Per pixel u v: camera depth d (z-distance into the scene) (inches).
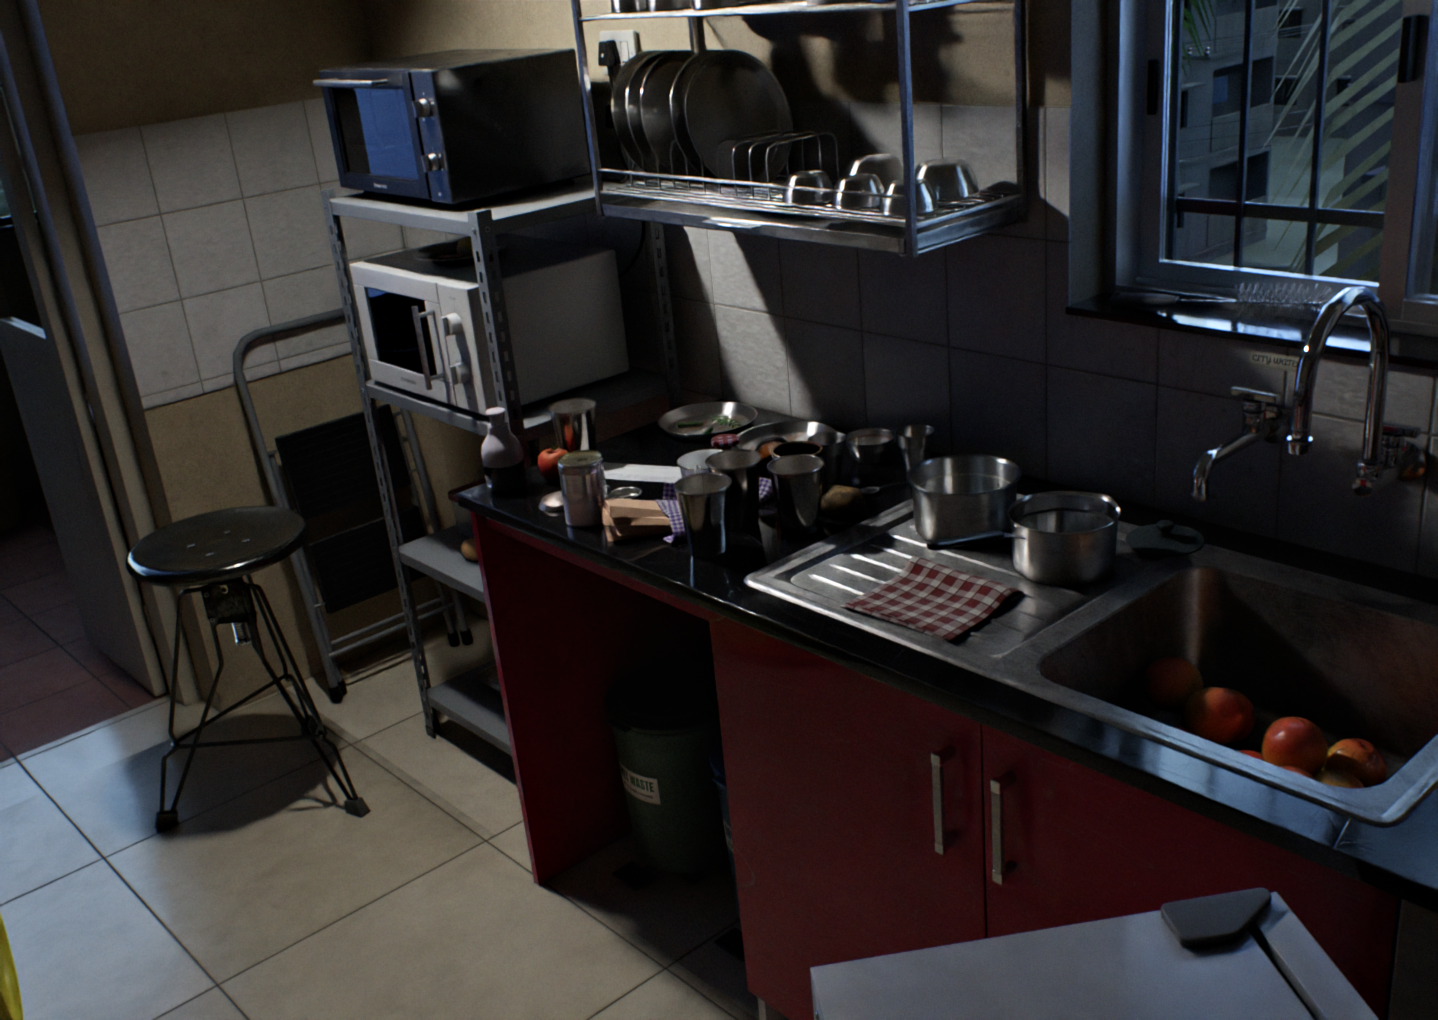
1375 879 53.51
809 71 95.83
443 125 102.10
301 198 135.96
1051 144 83.18
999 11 83.12
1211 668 79.70
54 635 164.66
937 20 86.63
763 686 80.56
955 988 49.50
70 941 111.09
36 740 141.71
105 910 114.43
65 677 154.24
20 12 120.75
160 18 123.82
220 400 135.42
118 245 125.67
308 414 141.85
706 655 118.97
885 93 91.52
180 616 120.06
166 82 125.39
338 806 125.58
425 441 151.65
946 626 73.80
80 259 128.66
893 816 75.51
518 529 94.35
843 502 88.08
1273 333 76.78
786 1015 90.39
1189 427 82.41
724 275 108.93
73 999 104.64
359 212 112.32
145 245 127.23
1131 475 86.57
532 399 110.50
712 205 91.40
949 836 71.82
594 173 99.38
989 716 66.35
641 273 116.66
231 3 127.56
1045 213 85.06
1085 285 86.67
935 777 69.88
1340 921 56.27
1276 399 74.95
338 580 142.11
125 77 123.01
